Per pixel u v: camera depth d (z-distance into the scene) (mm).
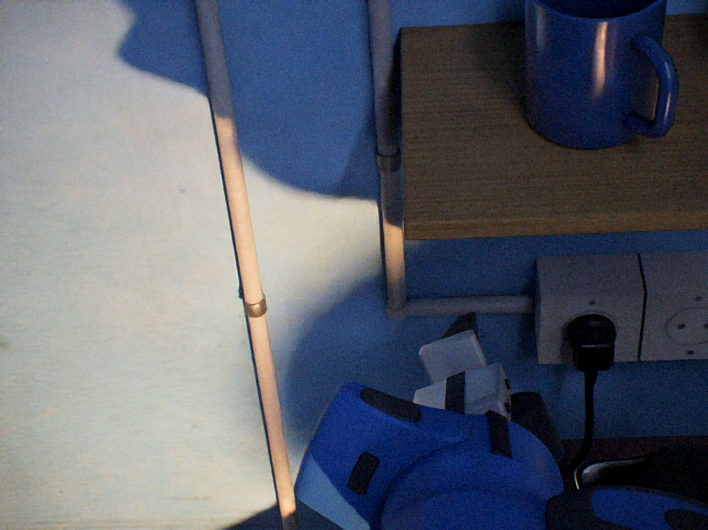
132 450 1226
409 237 785
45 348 1136
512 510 604
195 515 1290
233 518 1292
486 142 824
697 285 1023
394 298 1062
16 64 942
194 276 1077
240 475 1248
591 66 766
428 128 837
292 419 1193
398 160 970
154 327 1117
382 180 984
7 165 1003
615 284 1029
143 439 1215
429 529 589
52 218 1038
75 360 1146
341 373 1151
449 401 747
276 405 1153
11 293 1093
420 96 859
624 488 619
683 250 1050
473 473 641
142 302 1098
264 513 1286
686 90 846
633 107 793
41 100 962
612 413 1181
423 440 670
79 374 1158
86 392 1173
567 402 1172
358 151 989
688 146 809
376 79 923
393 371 1149
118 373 1156
